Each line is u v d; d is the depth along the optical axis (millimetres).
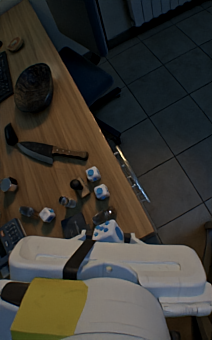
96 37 867
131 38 1718
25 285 138
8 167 751
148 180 1347
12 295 127
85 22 825
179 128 1383
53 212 639
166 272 187
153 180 1338
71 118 732
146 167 1373
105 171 643
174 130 1389
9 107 839
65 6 839
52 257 205
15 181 705
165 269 196
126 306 114
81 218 605
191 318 1056
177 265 203
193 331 1032
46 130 748
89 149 678
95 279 138
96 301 117
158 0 1368
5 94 854
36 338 95
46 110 774
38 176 704
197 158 1297
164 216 1259
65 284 133
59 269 170
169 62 1546
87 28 852
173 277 179
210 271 1101
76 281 138
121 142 1470
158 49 1609
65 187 665
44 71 813
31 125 775
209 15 1578
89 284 133
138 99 1527
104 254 214
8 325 119
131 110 1517
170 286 171
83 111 726
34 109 727
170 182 1305
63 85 787
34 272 171
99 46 913
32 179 707
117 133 1391
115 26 1565
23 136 771
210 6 1604
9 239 632
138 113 1495
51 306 113
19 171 732
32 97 809
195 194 1243
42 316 105
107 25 1529
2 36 1029
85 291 127
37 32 943
